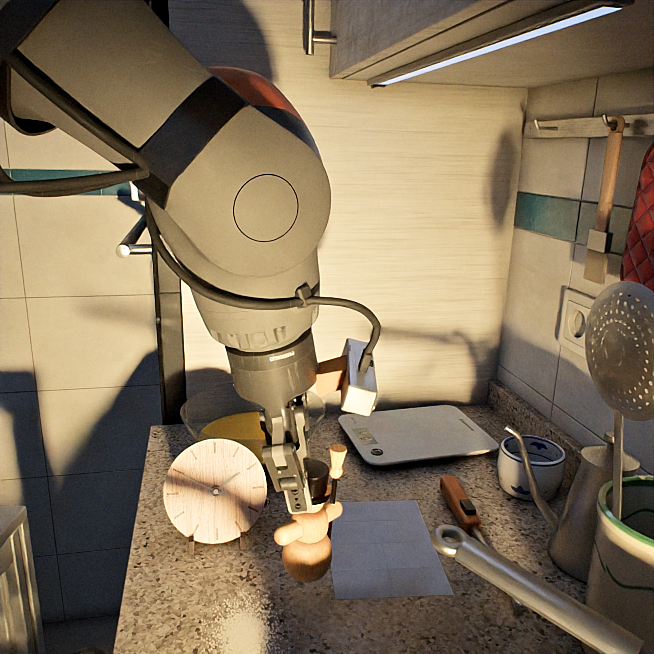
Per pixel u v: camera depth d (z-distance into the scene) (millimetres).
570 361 884
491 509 791
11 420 1573
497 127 977
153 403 1638
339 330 1022
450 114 956
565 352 895
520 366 1025
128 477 1684
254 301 434
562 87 880
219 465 716
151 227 448
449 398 1103
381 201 974
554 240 914
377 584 649
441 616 607
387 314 1031
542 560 694
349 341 552
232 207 366
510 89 964
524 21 464
